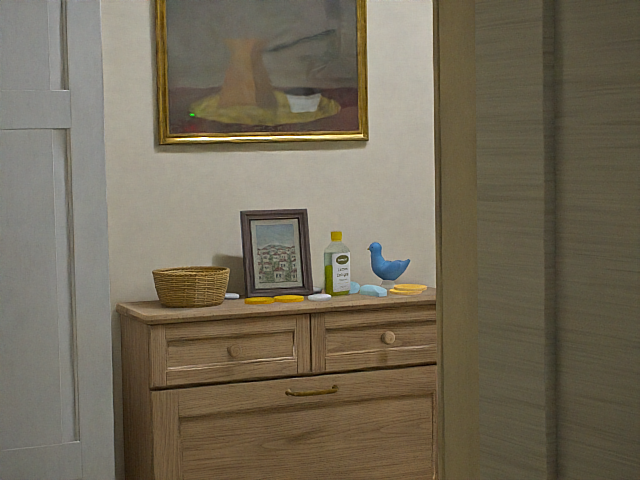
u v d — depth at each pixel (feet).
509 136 4.478
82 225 10.056
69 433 10.134
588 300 4.266
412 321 11.861
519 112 4.429
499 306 4.570
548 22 4.323
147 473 11.179
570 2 4.264
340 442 11.684
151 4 11.764
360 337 11.699
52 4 9.895
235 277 12.209
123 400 11.776
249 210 11.905
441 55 5.130
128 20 11.694
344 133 12.480
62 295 10.047
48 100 9.907
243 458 11.347
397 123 12.743
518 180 4.451
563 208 4.342
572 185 4.300
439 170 5.180
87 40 9.991
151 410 11.012
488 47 4.547
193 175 12.000
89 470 10.186
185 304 11.250
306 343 11.478
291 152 12.347
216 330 11.161
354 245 12.645
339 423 11.670
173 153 11.918
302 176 12.403
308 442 11.568
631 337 4.115
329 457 11.652
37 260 9.948
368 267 12.714
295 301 11.535
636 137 4.052
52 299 10.008
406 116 12.775
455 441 5.168
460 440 5.132
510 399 4.547
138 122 11.780
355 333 11.679
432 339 11.972
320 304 11.475
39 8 9.848
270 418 11.420
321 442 11.615
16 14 9.788
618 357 4.167
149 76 11.794
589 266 4.254
